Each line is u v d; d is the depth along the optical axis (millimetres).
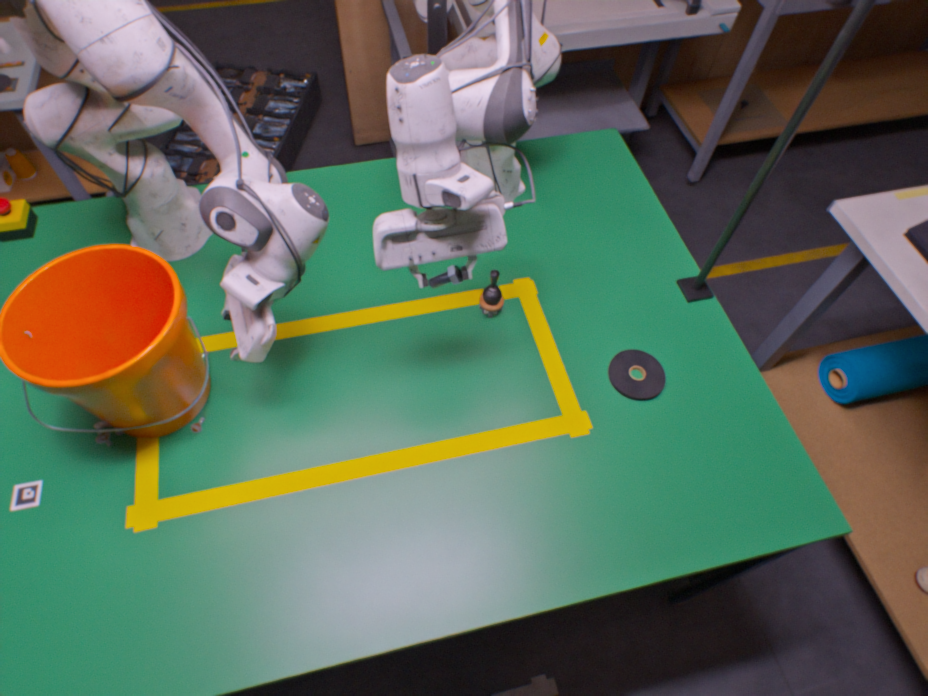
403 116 751
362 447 1077
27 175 2209
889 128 2916
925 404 1805
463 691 1570
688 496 1043
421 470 1057
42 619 911
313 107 2814
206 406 1114
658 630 1662
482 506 1024
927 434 1750
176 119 1077
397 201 1422
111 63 734
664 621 1675
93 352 1068
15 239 1321
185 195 1276
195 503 1014
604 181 1478
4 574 945
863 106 2679
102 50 724
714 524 1017
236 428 1092
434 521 1008
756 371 1187
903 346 1750
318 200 902
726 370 1186
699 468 1072
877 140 2863
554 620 1670
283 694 1556
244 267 918
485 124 805
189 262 1303
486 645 1631
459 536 995
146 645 895
